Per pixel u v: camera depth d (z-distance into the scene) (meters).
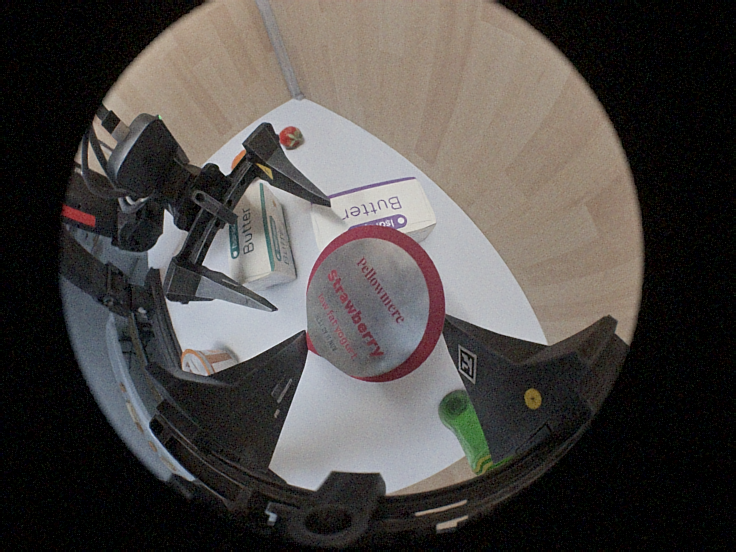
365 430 0.169
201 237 0.111
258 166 0.125
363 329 0.074
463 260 0.212
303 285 0.226
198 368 0.140
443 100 0.125
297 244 0.240
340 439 0.167
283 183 0.131
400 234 0.071
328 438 0.169
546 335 0.158
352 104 0.246
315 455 0.159
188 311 0.234
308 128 0.300
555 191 0.081
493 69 0.054
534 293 0.166
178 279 0.083
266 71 0.234
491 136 0.113
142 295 0.184
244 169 0.122
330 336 0.084
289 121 0.316
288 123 0.314
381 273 0.074
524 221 0.138
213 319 0.226
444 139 0.169
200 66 0.115
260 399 0.051
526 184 0.111
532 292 0.170
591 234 0.053
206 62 0.117
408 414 0.170
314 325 0.092
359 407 0.180
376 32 0.088
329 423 0.176
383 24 0.073
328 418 0.179
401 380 0.185
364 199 0.178
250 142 0.098
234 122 0.302
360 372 0.072
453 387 0.173
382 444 0.159
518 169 0.110
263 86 0.267
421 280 0.064
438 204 0.234
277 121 0.322
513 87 0.053
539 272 0.145
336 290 0.086
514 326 0.180
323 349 0.086
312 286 0.096
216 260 0.250
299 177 0.113
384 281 0.072
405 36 0.077
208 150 0.310
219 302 0.232
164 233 0.291
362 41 0.111
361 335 0.075
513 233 0.163
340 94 0.243
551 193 0.087
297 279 0.228
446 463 0.128
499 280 0.199
